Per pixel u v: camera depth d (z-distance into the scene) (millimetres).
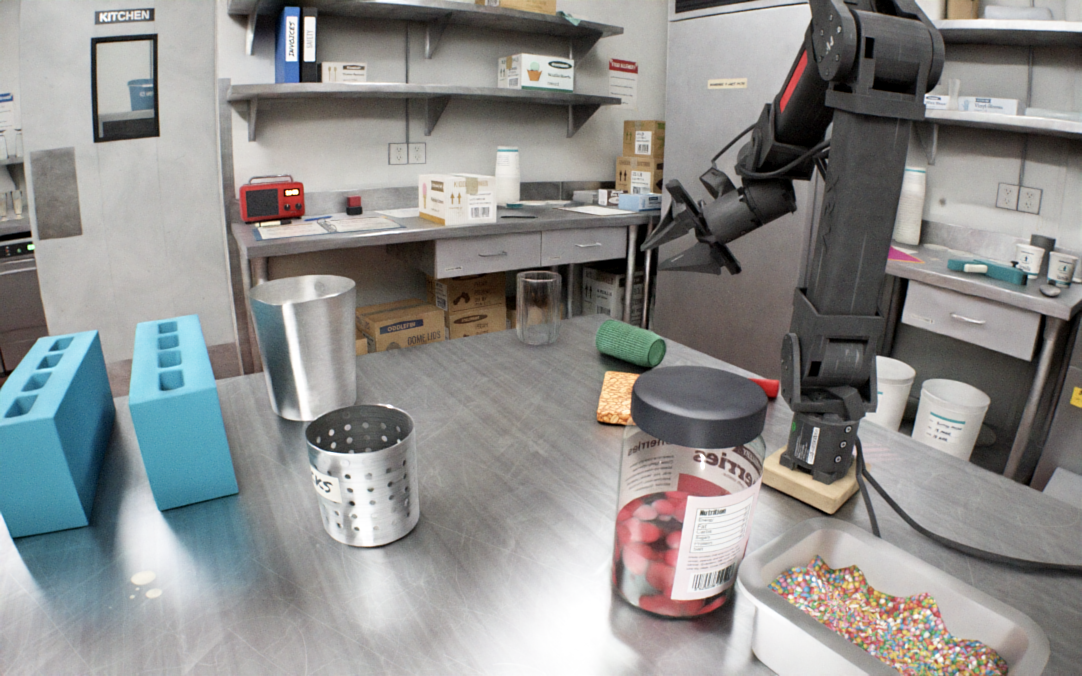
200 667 287
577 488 510
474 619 354
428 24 2442
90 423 469
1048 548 384
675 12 2187
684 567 339
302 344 575
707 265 745
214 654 298
